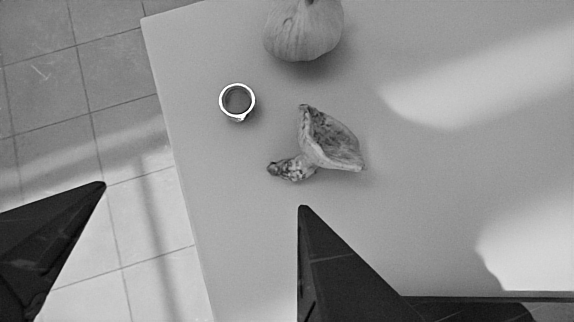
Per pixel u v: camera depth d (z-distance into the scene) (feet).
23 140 3.364
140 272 3.101
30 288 0.239
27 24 3.621
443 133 0.660
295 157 0.618
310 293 0.242
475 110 0.668
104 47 3.558
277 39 0.586
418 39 0.700
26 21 3.629
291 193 0.640
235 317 0.597
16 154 3.336
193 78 0.688
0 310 0.215
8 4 3.672
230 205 0.636
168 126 0.669
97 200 0.325
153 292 3.065
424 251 0.616
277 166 0.613
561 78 0.680
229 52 0.699
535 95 0.673
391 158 0.651
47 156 3.329
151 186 3.259
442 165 0.647
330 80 0.684
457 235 0.621
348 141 0.621
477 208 0.630
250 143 0.660
